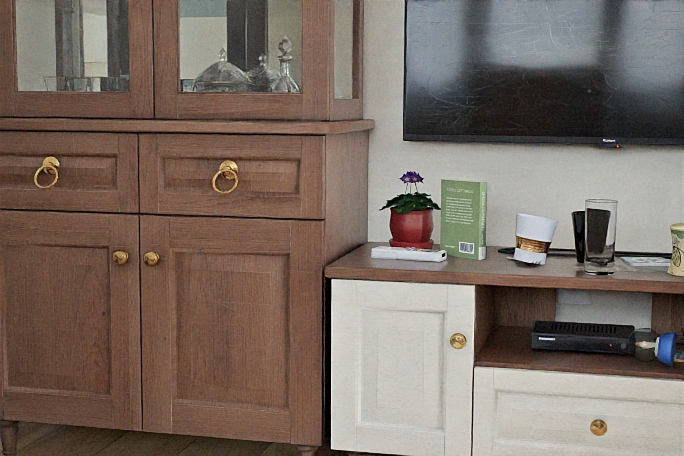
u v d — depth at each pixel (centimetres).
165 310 242.3
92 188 243.6
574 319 266.4
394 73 270.1
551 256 246.6
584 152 261.4
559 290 265.5
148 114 247.6
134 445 269.1
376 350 230.5
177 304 242.3
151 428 246.2
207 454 262.7
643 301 262.0
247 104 241.8
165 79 245.7
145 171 239.7
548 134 253.9
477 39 255.3
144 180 240.0
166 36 244.6
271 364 238.0
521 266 231.6
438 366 228.3
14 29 253.6
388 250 240.8
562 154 262.7
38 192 246.4
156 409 245.4
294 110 239.5
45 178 246.1
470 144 267.6
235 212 235.9
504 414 225.9
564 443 223.9
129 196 241.3
